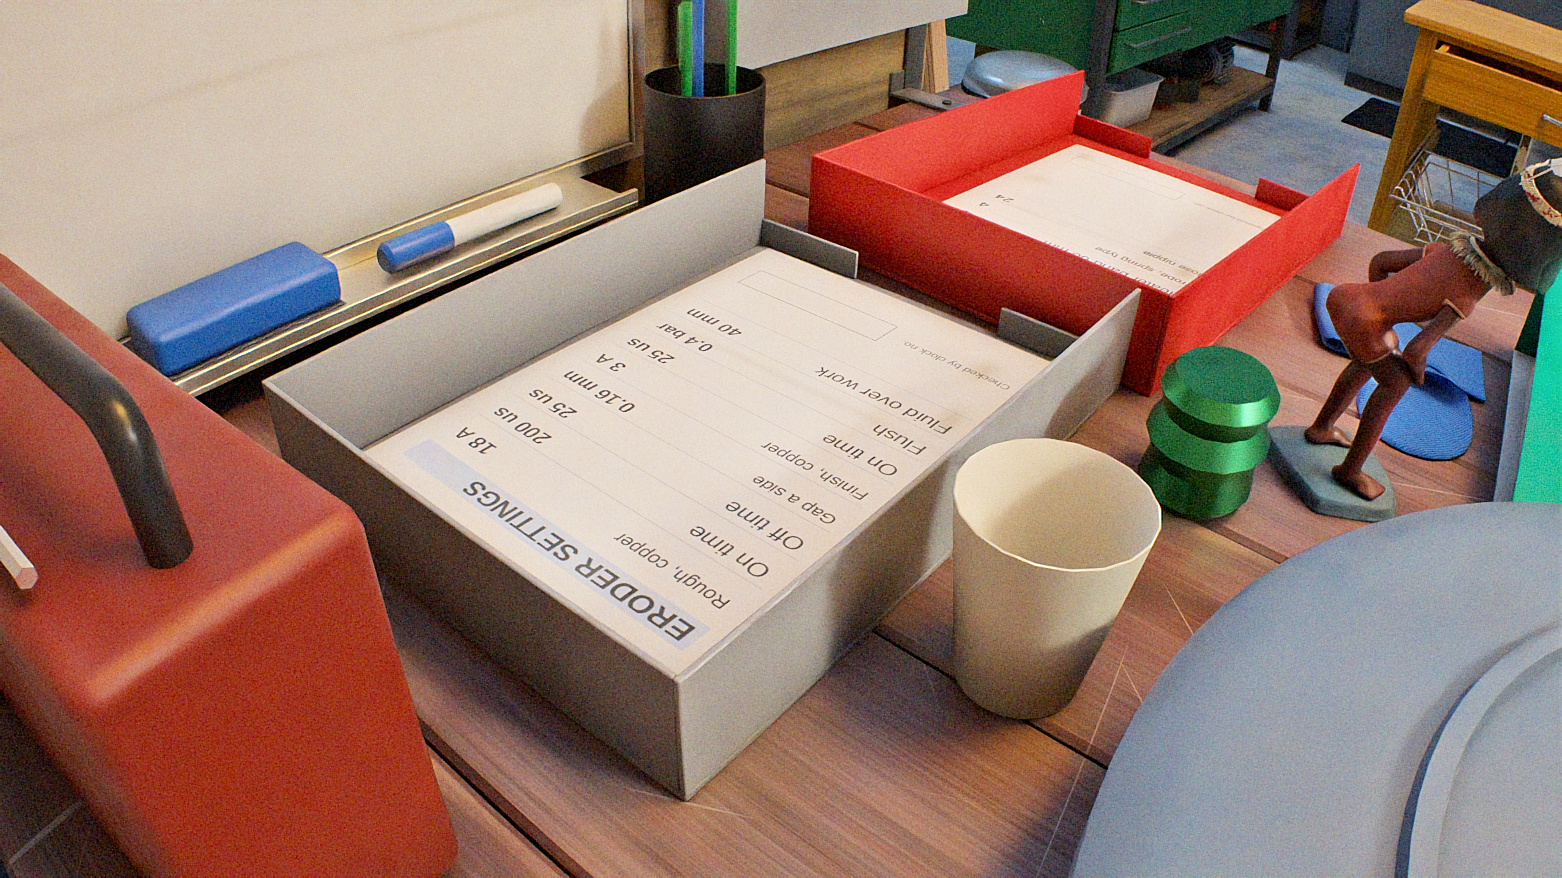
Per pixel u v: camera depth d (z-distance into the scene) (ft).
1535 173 1.278
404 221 2.054
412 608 1.384
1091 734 1.261
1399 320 1.492
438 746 1.211
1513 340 2.176
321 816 0.855
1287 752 0.911
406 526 1.313
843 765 1.215
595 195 2.276
